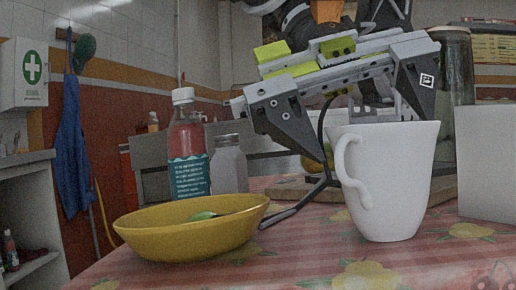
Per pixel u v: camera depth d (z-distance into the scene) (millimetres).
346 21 403
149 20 3198
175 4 3861
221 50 5941
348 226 412
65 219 2039
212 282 282
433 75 376
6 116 1439
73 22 1954
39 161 1316
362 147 314
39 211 1422
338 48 354
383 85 546
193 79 4687
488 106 368
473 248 318
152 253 307
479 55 6438
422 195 339
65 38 1874
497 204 385
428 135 321
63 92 1965
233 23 5967
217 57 5839
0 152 1417
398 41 377
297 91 347
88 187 2223
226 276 292
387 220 335
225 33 5879
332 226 416
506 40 6405
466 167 404
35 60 1493
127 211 2903
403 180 323
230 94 6122
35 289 1497
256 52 357
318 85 368
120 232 301
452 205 477
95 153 2419
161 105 3653
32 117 1671
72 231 2113
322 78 371
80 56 2037
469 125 389
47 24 1672
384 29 556
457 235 356
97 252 2331
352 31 365
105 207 2560
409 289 277
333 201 537
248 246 366
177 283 283
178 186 456
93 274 312
